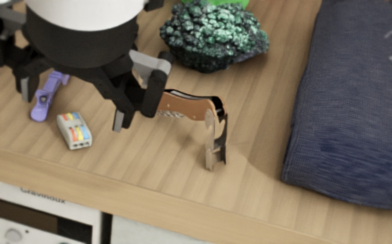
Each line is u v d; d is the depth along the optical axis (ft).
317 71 2.289
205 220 2.027
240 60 2.550
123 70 1.761
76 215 2.406
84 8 1.426
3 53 1.849
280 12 2.948
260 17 2.895
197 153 2.175
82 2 1.409
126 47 1.683
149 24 2.748
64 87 2.362
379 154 1.990
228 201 2.025
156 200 2.035
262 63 2.622
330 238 1.957
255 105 2.408
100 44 1.584
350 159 1.987
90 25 1.476
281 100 2.449
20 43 2.538
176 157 2.149
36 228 2.488
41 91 2.150
